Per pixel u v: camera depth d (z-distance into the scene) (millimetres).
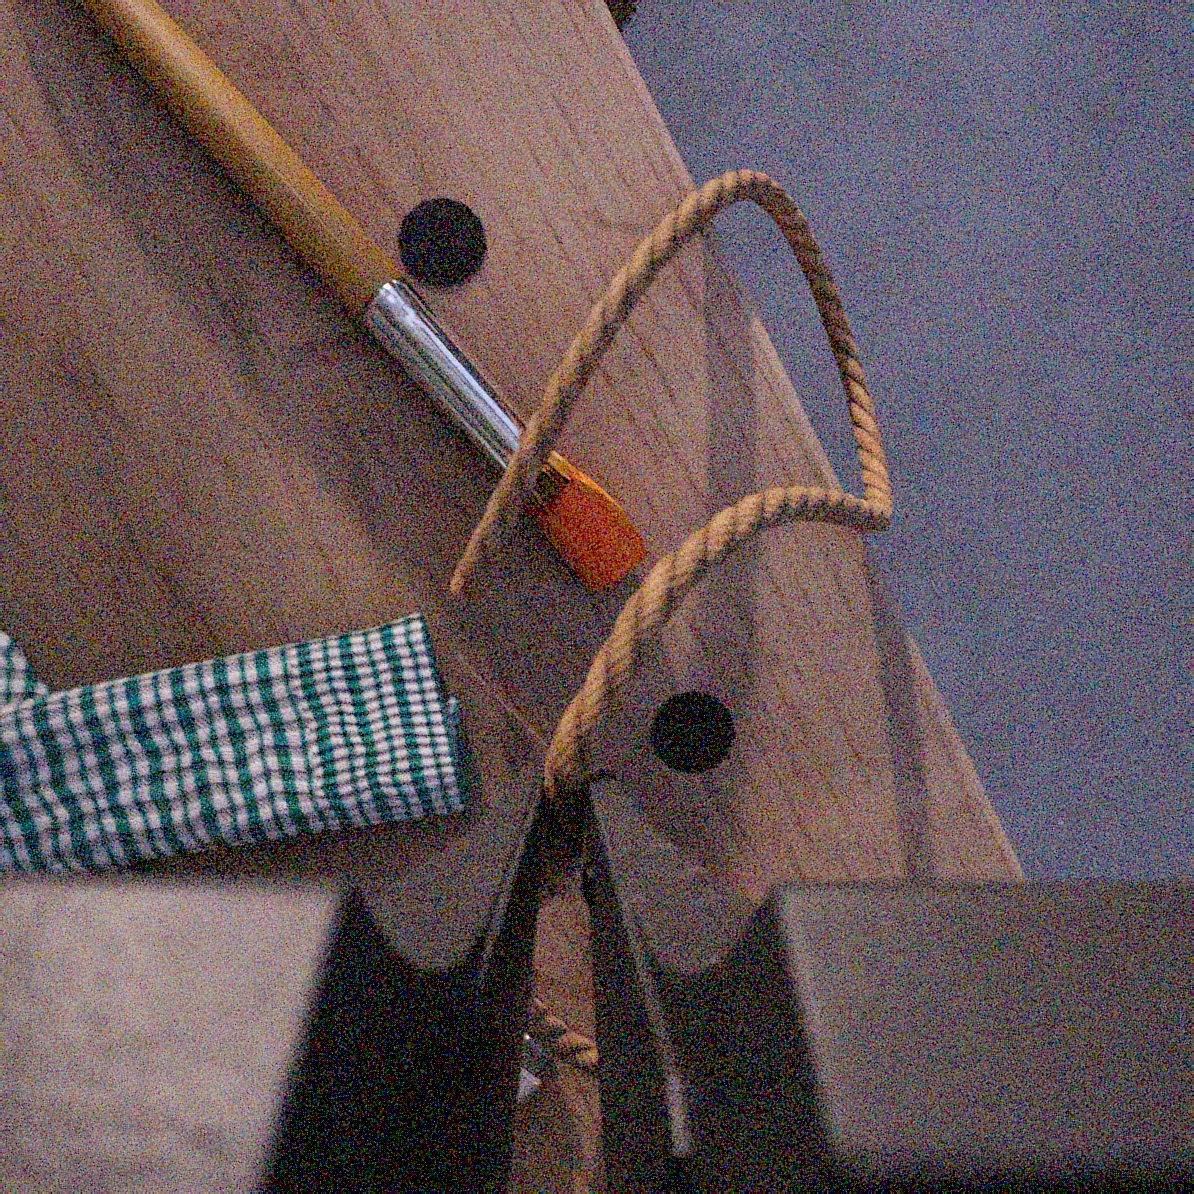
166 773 187
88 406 193
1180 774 1157
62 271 190
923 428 1104
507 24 189
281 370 194
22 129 187
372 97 190
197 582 197
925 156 1076
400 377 195
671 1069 57
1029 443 1111
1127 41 1075
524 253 194
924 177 1079
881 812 208
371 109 190
